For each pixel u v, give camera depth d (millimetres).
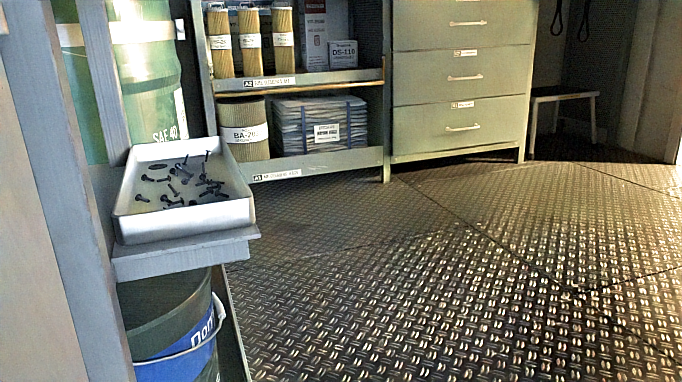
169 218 551
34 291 342
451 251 1530
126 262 535
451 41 2041
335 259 1504
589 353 1055
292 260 1507
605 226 1670
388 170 2157
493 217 1774
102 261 479
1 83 339
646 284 1311
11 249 312
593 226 1673
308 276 1410
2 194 311
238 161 1955
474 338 1117
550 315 1192
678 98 2222
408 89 2044
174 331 633
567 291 1291
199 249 559
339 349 1095
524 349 1075
